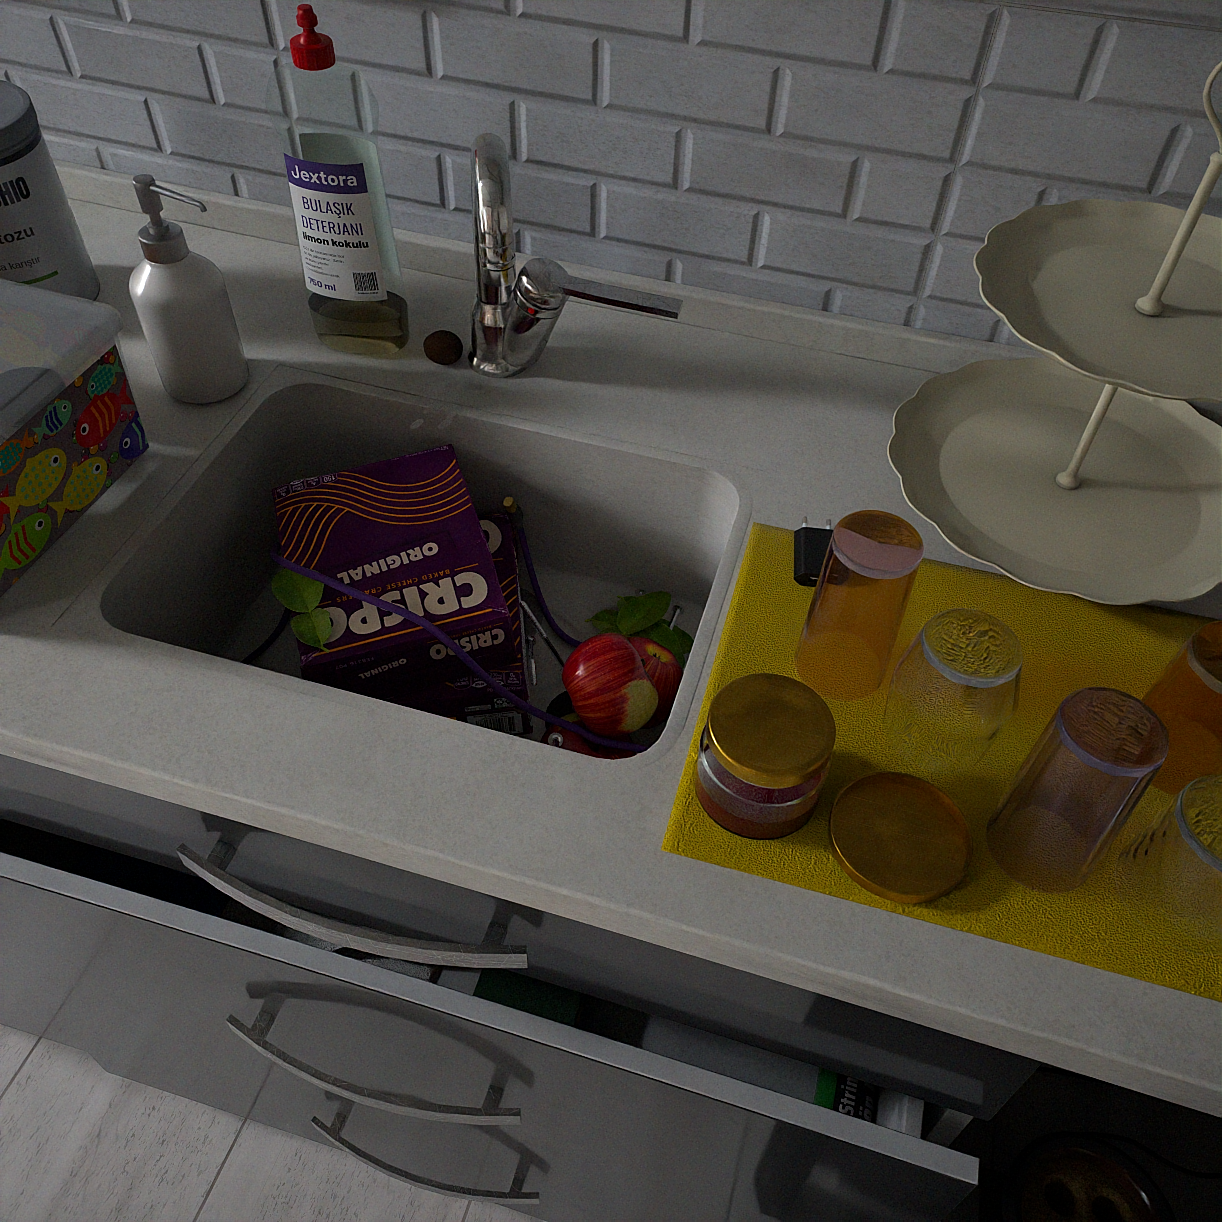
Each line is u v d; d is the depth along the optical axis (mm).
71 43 1024
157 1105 1405
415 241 1051
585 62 895
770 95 872
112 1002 1106
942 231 911
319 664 799
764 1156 805
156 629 863
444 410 934
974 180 874
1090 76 799
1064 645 777
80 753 695
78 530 823
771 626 780
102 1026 1191
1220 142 657
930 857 659
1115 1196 1257
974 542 806
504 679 867
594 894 640
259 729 709
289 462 1000
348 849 683
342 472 927
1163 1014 605
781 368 989
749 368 987
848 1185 796
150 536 826
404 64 942
